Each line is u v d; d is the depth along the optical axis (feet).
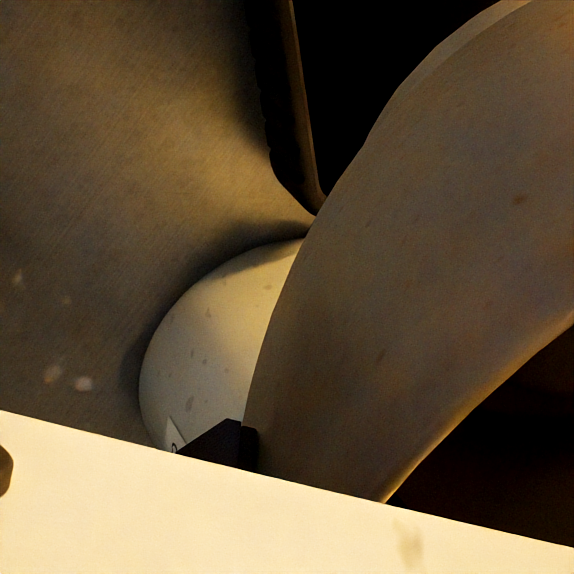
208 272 1.859
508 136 0.440
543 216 0.400
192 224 1.804
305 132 1.640
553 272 0.371
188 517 0.286
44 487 0.282
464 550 0.302
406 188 0.470
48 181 1.675
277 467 0.469
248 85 1.724
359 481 0.394
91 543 0.268
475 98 0.478
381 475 0.385
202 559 0.273
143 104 1.674
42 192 1.680
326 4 1.575
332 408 0.441
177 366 1.786
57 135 1.646
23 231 1.699
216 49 1.676
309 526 0.295
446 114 0.487
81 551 0.265
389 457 0.385
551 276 0.371
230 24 1.665
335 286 0.476
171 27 1.633
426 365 0.392
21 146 1.633
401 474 0.383
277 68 1.591
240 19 1.668
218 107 1.723
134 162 1.714
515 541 0.312
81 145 1.668
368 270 0.459
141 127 1.691
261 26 1.586
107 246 1.765
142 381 1.869
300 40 1.585
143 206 1.756
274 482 0.308
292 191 1.714
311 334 0.478
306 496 0.306
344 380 0.441
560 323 0.361
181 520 0.284
